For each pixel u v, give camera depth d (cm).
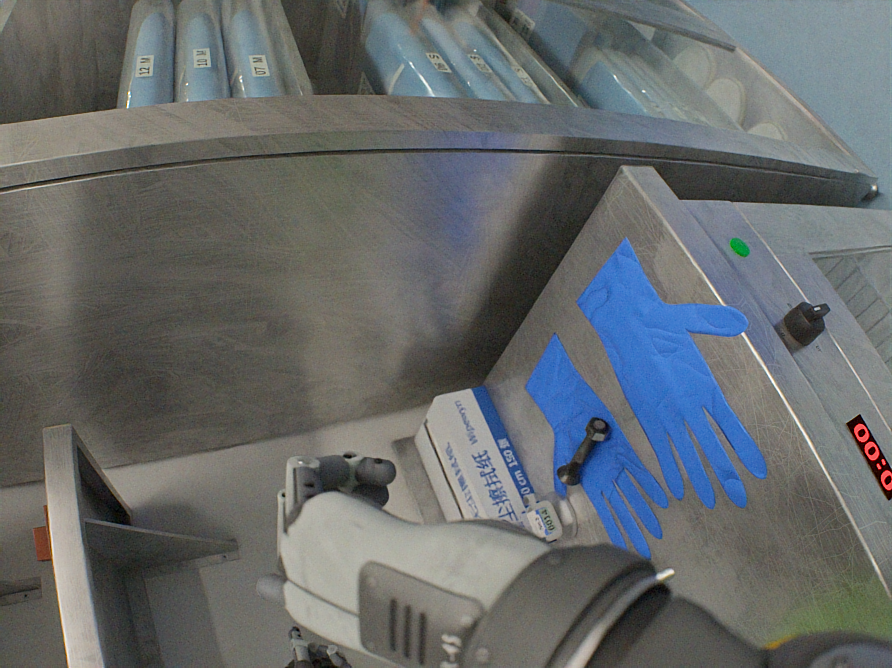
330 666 51.3
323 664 51.1
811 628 31.8
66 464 39.4
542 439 61.0
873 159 88.3
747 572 37.3
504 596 12.8
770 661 9.3
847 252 58.3
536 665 10.7
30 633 48.3
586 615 11.4
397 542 15.2
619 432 49.1
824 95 94.5
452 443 65.7
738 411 37.1
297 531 16.1
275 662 57.1
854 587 28.8
